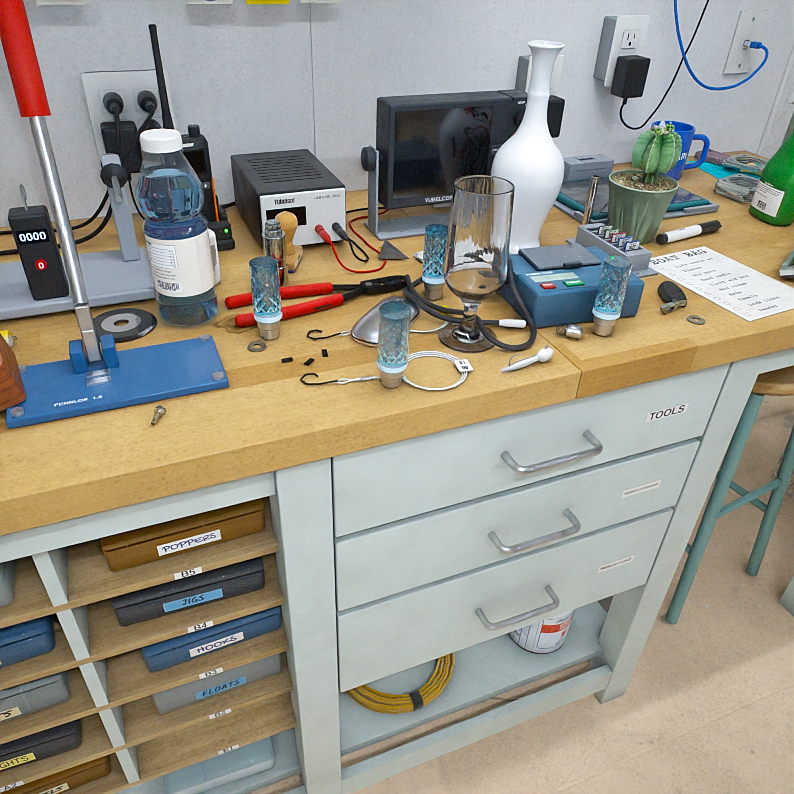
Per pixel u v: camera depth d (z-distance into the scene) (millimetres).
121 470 597
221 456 626
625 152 1406
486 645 1330
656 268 982
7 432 635
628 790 1250
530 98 901
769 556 1727
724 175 1361
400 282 893
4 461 602
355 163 1195
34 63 608
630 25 1197
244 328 806
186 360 727
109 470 597
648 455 942
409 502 799
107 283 846
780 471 1478
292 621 838
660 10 1256
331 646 900
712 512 1369
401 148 968
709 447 985
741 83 1335
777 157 1114
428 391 712
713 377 895
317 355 762
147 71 953
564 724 1349
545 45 886
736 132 1491
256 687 966
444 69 1162
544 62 869
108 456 612
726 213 1184
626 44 1213
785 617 1575
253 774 1118
